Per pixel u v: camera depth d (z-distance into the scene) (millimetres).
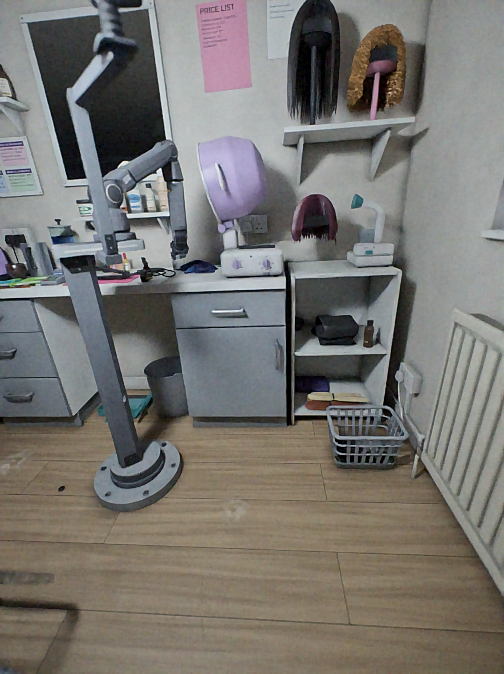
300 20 1091
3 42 1335
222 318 1309
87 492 1262
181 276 1380
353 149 1405
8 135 1478
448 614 826
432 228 1214
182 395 1665
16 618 869
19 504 1225
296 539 1036
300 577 928
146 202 1556
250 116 1381
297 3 1220
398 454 1366
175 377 1594
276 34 1262
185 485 1269
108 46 491
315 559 974
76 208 1591
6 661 784
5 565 1007
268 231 1572
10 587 945
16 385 1527
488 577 902
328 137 1312
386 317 1386
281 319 1292
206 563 980
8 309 1361
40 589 935
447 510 1105
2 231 1624
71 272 922
